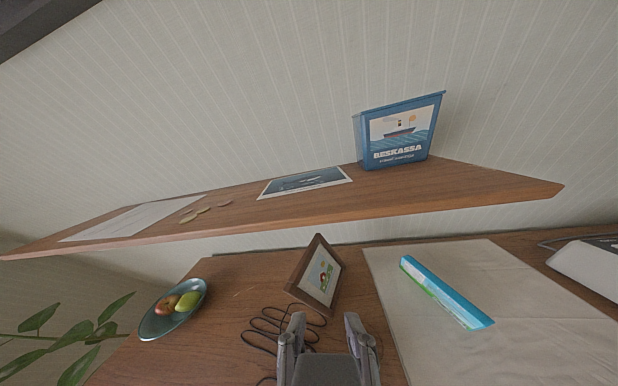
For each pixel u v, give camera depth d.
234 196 0.253
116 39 0.181
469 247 0.371
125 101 0.228
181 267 0.733
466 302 0.227
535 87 0.195
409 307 0.287
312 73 0.195
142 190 0.363
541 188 0.102
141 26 0.172
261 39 0.176
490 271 0.311
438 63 0.183
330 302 0.313
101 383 0.288
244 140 0.263
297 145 0.265
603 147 0.245
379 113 0.162
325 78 0.198
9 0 0.149
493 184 0.117
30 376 0.567
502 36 0.166
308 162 0.289
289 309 0.334
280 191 0.219
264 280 0.420
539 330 0.225
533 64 0.180
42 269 0.640
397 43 0.173
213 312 0.368
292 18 0.163
